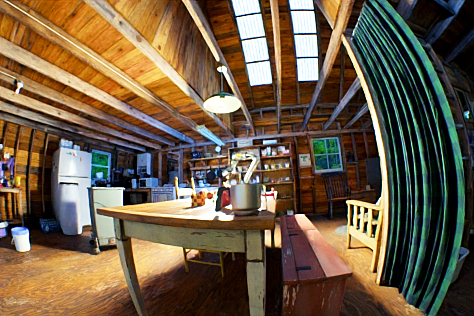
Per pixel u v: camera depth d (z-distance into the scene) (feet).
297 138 13.666
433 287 0.846
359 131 11.920
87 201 8.452
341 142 12.357
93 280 2.788
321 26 8.560
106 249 5.286
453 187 0.962
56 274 2.112
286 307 1.755
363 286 2.644
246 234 1.768
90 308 1.680
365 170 12.060
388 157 2.773
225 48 10.796
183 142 15.924
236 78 12.611
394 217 2.387
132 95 6.733
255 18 8.981
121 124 8.965
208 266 5.057
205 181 14.290
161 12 3.965
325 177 12.062
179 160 15.246
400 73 1.749
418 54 1.163
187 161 15.593
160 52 4.394
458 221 0.781
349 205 5.288
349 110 12.862
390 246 2.350
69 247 4.223
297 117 11.324
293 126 13.356
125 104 7.234
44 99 4.017
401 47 1.473
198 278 4.185
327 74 5.470
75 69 3.593
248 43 10.502
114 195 5.797
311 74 11.703
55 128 7.133
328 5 3.053
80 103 5.699
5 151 2.807
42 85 3.119
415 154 1.767
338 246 5.544
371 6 1.610
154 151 15.877
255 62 11.549
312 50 10.226
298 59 10.973
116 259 4.596
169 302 2.837
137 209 2.282
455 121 2.209
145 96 6.423
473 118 1.705
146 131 11.509
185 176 15.465
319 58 10.293
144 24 3.334
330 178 12.274
